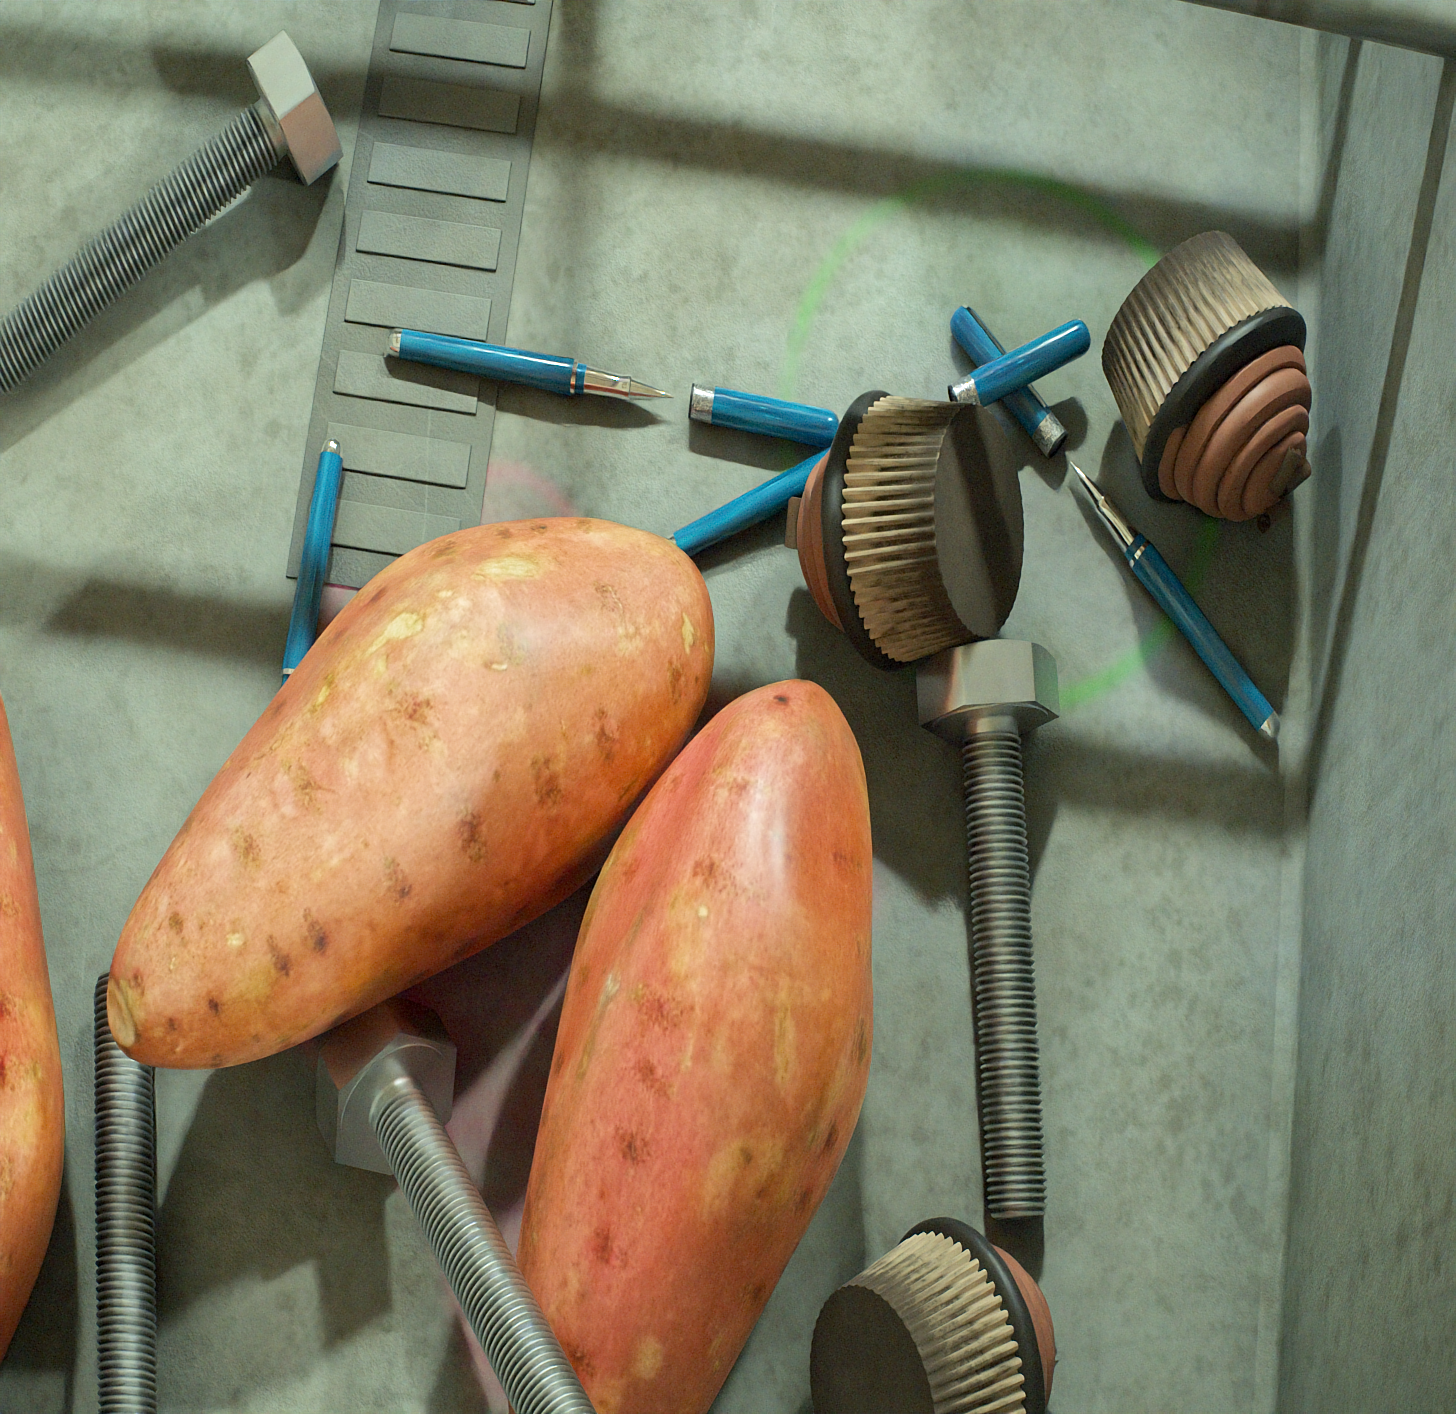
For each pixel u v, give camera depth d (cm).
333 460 70.9
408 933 61.6
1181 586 70.6
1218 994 68.2
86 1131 66.4
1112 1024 67.9
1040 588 71.3
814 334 73.3
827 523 66.1
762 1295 61.3
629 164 74.8
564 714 62.5
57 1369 64.5
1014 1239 66.2
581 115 75.2
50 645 70.2
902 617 66.2
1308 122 75.7
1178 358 67.5
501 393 72.6
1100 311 73.8
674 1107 59.0
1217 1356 65.4
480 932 63.7
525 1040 67.4
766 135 75.1
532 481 71.9
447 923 62.1
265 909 60.0
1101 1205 66.5
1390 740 61.6
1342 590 67.9
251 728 63.5
